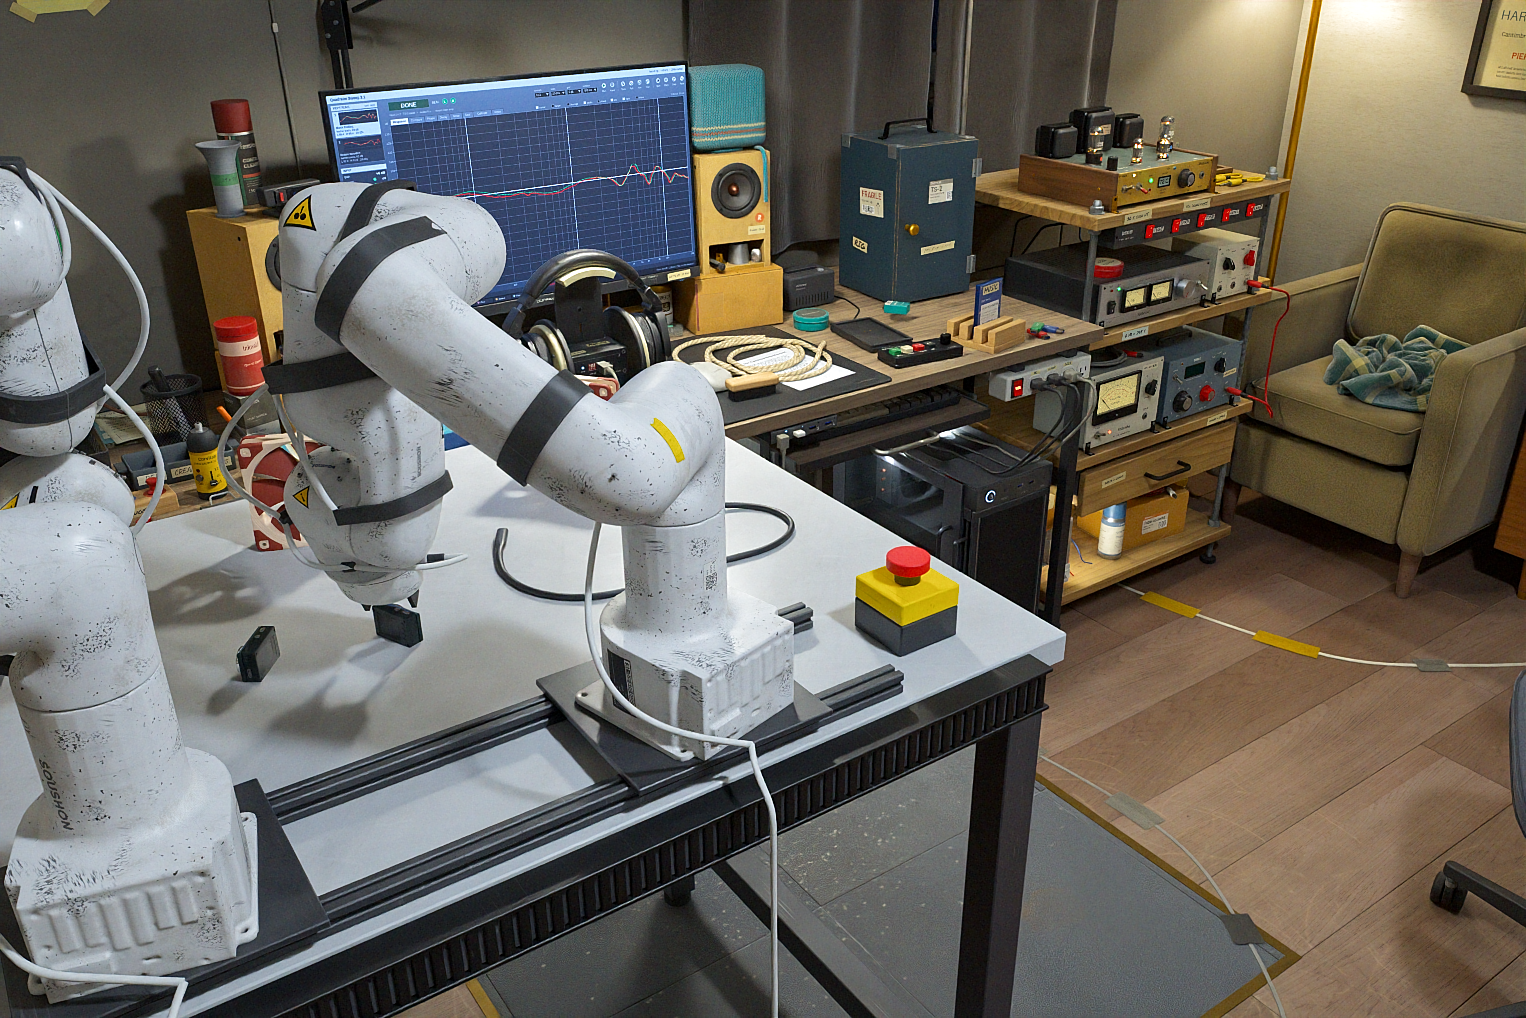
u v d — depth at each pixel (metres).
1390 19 3.189
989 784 1.231
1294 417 2.919
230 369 1.788
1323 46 3.351
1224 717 2.484
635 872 0.909
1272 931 1.970
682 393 0.877
